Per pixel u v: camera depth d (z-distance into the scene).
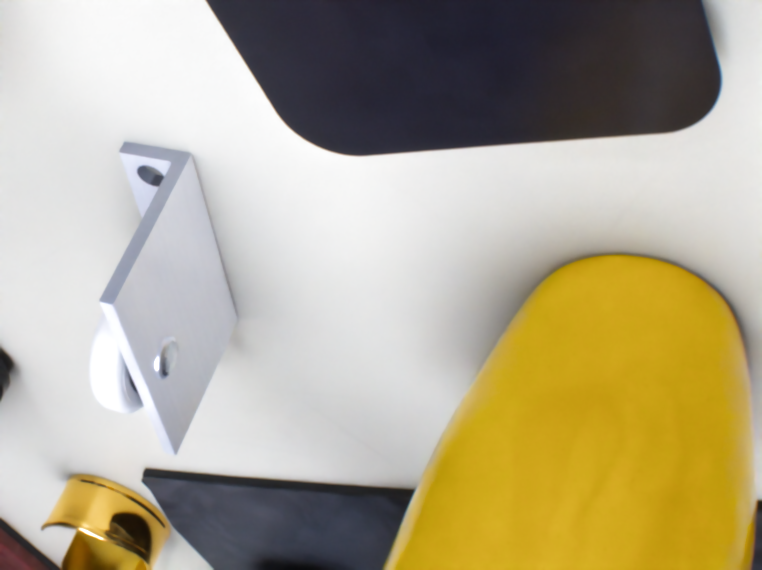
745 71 0.209
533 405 0.238
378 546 0.433
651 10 0.192
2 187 0.362
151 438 0.466
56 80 0.308
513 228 0.278
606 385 0.233
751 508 0.226
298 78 0.248
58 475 0.546
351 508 0.427
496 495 0.226
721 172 0.232
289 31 0.238
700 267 0.258
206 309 0.339
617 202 0.255
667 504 0.212
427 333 0.329
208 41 0.272
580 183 0.256
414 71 0.231
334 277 0.326
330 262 0.322
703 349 0.240
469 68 0.224
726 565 0.211
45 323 0.424
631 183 0.248
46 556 0.666
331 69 0.241
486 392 0.254
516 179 0.264
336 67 0.240
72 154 0.332
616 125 0.218
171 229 0.306
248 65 0.251
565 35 0.206
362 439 0.395
